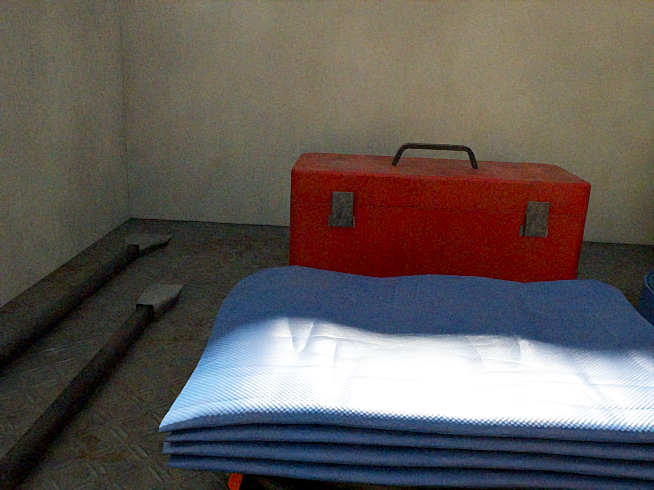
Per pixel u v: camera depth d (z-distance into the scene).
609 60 1.370
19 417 0.686
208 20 1.382
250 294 0.679
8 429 0.664
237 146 1.456
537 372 0.534
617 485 0.475
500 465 0.475
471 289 0.722
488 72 1.387
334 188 1.087
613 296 0.722
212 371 0.530
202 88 1.423
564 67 1.378
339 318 0.615
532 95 1.397
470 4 1.351
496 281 0.755
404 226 1.101
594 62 1.372
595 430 0.459
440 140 1.432
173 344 0.873
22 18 0.991
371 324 0.616
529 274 1.115
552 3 1.343
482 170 1.158
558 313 0.675
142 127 1.453
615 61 1.370
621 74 1.377
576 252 1.103
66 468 0.607
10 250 0.992
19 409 0.701
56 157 1.129
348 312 0.634
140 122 1.450
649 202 1.451
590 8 1.343
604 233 1.476
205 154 1.464
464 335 0.598
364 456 0.475
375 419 0.469
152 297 0.972
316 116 1.429
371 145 1.442
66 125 1.161
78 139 1.214
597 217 1.466
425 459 0.476
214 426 0.479
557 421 0.463
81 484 0.585
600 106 1.397
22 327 0.904
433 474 0.478
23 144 1.014
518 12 1.351
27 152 1.028
